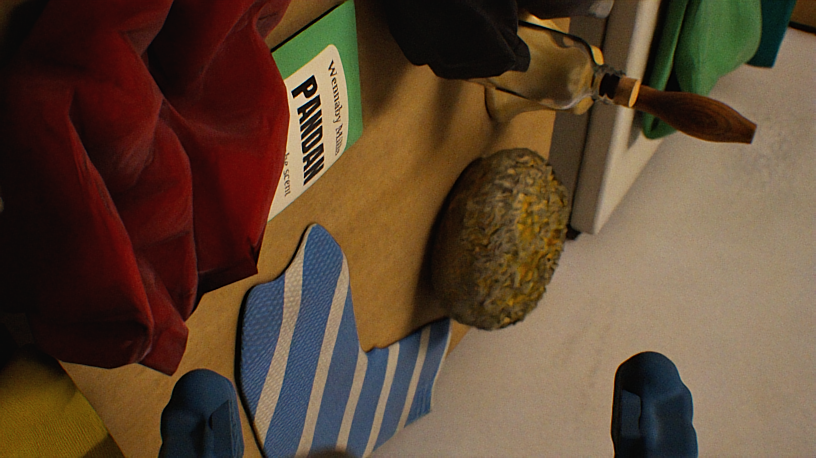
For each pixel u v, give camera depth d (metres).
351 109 0.343
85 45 0.188
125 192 0.217
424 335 0.553
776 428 0.597
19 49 0.202
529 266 0.500
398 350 0.521
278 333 0.375
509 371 0.638
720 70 0.820
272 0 0.234
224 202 0.225
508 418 0.599
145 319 0.192
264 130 0.231
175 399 0.241
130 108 0.195
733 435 0.590
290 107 0.303
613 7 0.644
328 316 0.416
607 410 0.608
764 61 0.996
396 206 0.452
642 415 0.225
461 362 0.644
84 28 0.186
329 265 0.400
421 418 0.596
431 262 0.521
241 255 0.228
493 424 0.594
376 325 0.485
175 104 0.232
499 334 0.672
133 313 0.191
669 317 0.697
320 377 0.433
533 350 0.659
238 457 0.234
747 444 0.583
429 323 0.564
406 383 0.552
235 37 0.230
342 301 0.426
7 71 0.200
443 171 0.493
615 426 0.250
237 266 0.231
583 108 0.509
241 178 0.225
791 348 0.670
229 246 0.228
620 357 0.655
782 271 0.757
